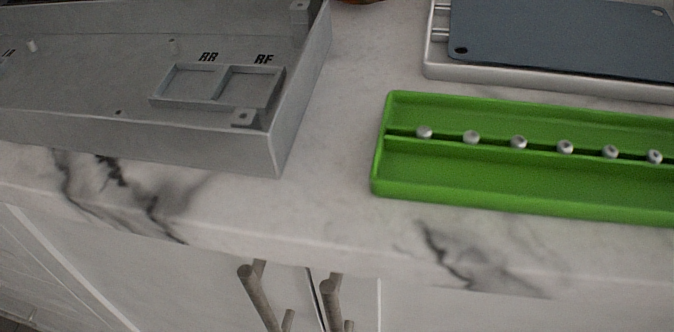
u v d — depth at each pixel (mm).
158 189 292
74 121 296
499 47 337
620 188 250
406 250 245
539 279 231
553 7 369
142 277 526
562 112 285
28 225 497
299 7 348
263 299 354
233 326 576
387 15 401
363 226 259
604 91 302
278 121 272
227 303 515
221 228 268
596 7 366
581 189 253
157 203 284
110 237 461
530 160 265
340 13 411
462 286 254
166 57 388
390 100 305
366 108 323
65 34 445
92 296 630
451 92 326
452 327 426
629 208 227
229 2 375
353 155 295
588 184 255
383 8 410
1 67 407
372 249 248
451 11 376
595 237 235
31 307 863
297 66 298
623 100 304
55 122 303
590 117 282
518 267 230
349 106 326
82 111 352
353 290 389
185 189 290
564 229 242
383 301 413
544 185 258
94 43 422
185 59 383
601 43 331
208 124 324
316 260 268
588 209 234
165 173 301
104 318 715
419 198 260
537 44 336
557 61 320
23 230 505
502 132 290
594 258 227
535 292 242
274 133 268
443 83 333
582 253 230
